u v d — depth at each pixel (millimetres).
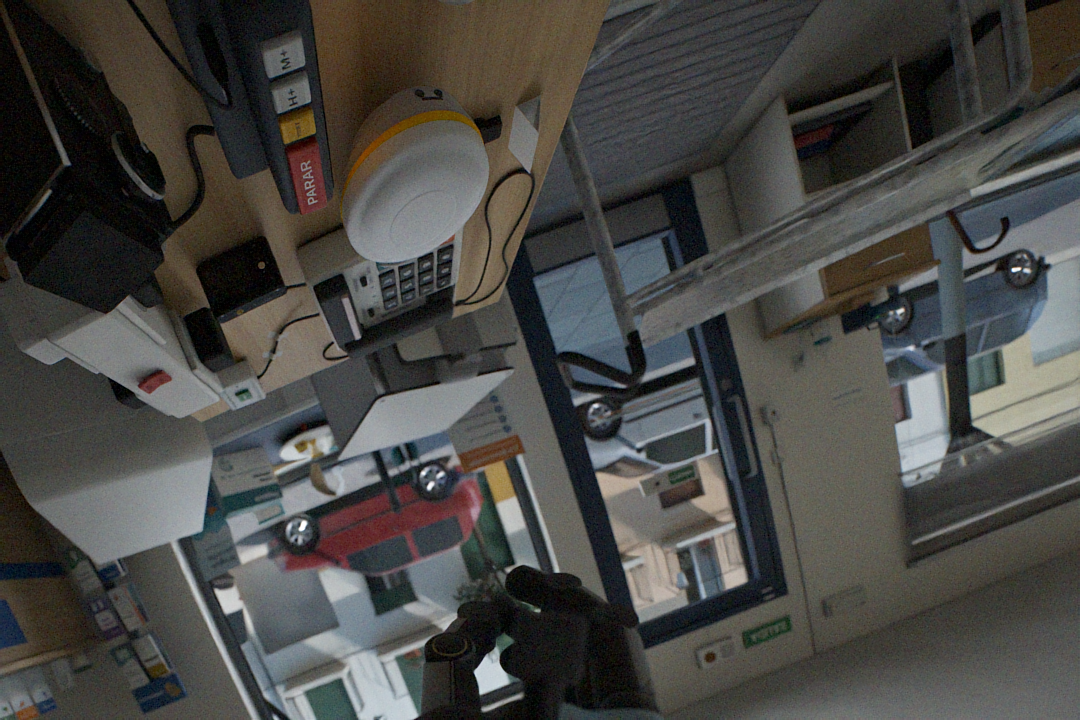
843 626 2380
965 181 800
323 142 306
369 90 349
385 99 362
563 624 108
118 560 2005
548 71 386
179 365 486
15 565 1870
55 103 223
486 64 360
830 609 2326
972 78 735
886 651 2167
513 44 350
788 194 1681
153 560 2213
